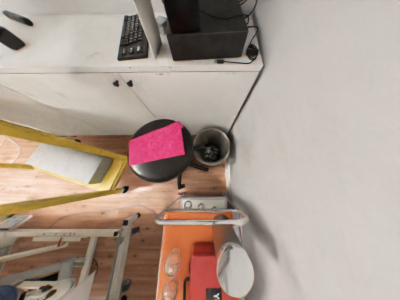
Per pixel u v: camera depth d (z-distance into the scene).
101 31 0.466
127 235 0.828
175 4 0.268
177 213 0.556
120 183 1.080
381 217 0.142
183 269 0.487
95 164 0.824
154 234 0.943
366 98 0.155
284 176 0.317
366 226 0.156
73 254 0.904
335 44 0.192
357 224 0.165
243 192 0.662
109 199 1.035
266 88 0.409
